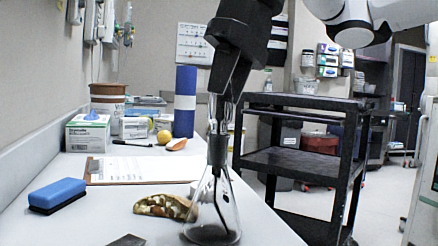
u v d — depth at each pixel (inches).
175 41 137.89
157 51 136.77
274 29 143.13
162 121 47.51
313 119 61.26
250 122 151.03
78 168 28.09
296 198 124.42
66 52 37.05
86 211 19.32
